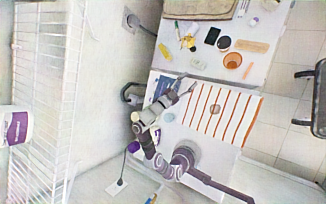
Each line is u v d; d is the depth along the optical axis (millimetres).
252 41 599
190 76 951
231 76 699
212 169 767
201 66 715
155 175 858
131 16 754
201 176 670
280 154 1402
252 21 633
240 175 1156
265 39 628
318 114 1053
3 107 334
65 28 527
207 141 771
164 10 792
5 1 384
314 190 1188
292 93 1334
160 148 912
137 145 690
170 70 860
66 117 625
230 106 706
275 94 1396
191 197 799
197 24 722
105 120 843
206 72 753
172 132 866
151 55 1090
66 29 531
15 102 459
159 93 796
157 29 1066
